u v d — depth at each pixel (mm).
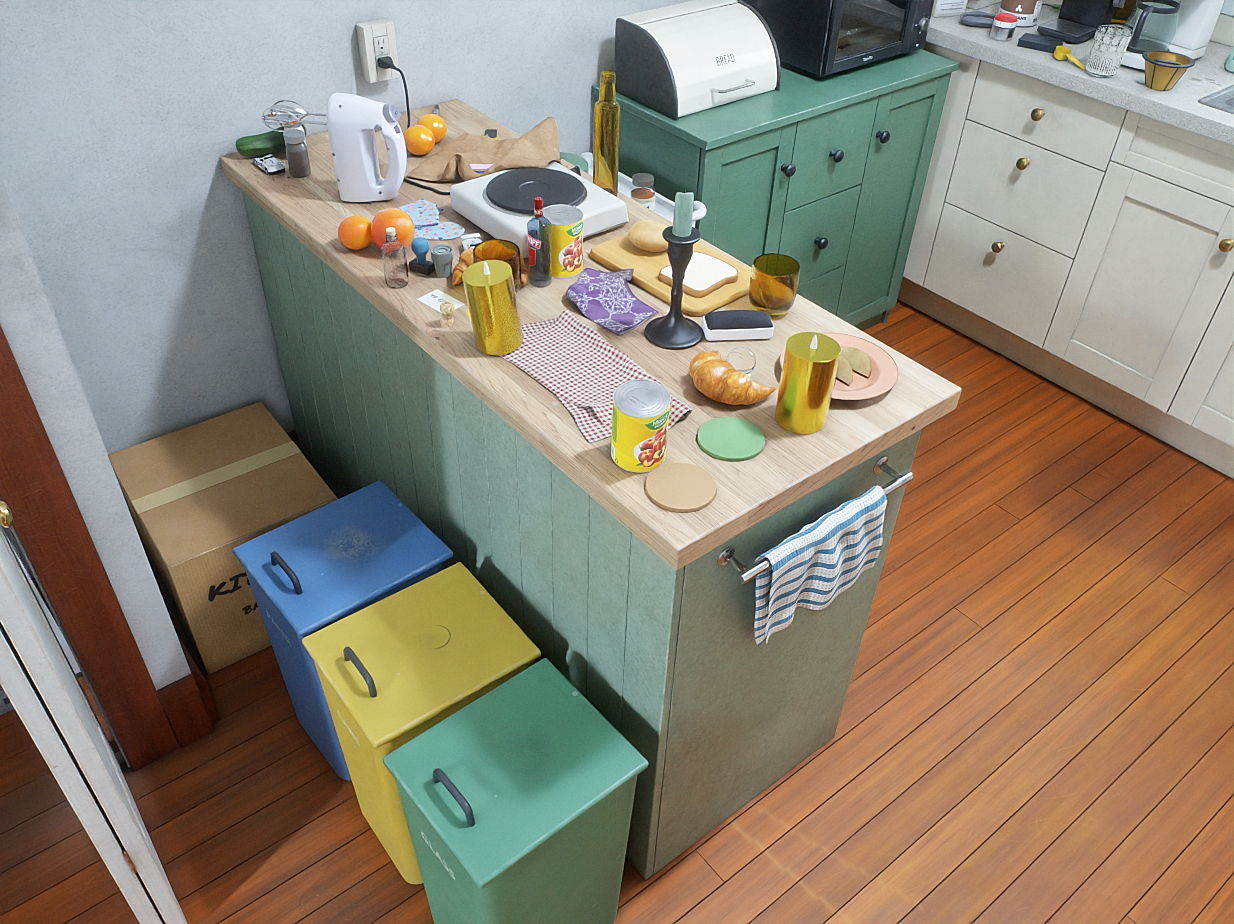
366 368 1996
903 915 1852
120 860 1583
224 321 2323
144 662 1905
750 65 2542
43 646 1296
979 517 2678
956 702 2219
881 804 2024
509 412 1493
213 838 1930
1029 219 2931
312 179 2041
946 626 2385
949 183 3101
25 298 1441
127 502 2226
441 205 1969
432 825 1427
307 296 2109
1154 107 2512
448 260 1735
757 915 1845
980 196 3028
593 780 1485
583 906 1669
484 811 1442
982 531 2637
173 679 1992
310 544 1838
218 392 2411
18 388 1483
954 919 1849
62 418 1569
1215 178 2500
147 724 1987
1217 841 1982
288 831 1945
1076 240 2842
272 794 2004
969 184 3041
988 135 2929
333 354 2123
